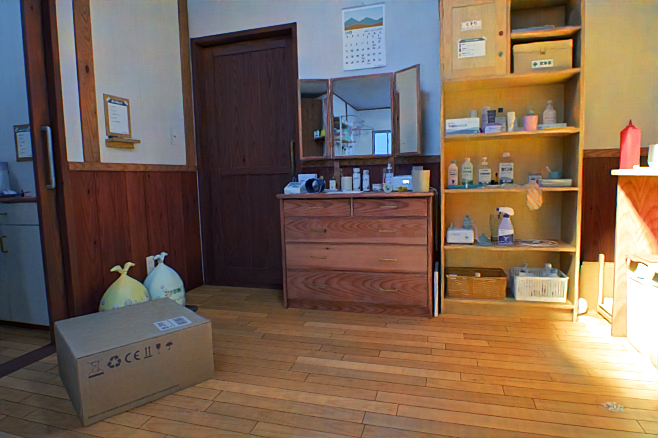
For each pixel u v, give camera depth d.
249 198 3.193
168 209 2.858
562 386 1.551
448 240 2.410
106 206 2.326
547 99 2.404
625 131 1.833
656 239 1.894
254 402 1.513
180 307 1.879
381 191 2.471
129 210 2.499
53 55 1.987
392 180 2.503
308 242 2.511
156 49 2.740
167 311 1.825
